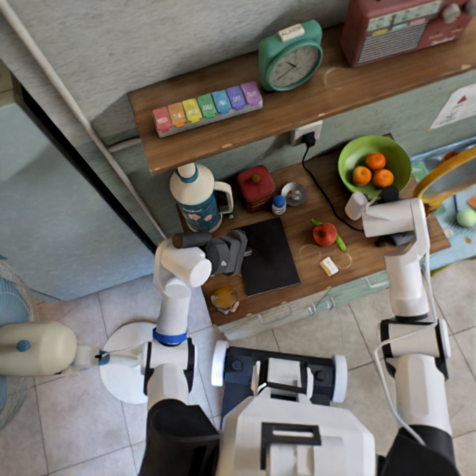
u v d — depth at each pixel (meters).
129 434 1.901
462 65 0.804
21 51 0.691
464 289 1.984
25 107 0.861
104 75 0.794
